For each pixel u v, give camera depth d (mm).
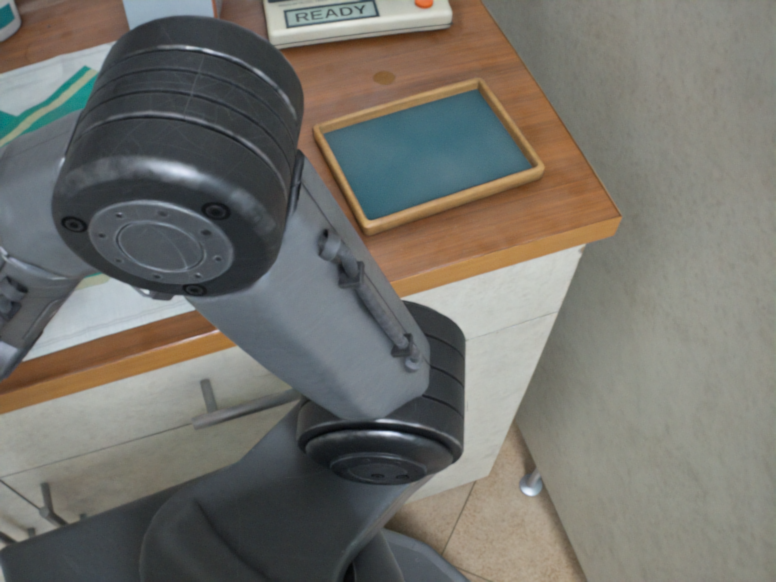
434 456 459
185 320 613
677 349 786
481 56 773
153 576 464
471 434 1123
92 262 302
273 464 503
